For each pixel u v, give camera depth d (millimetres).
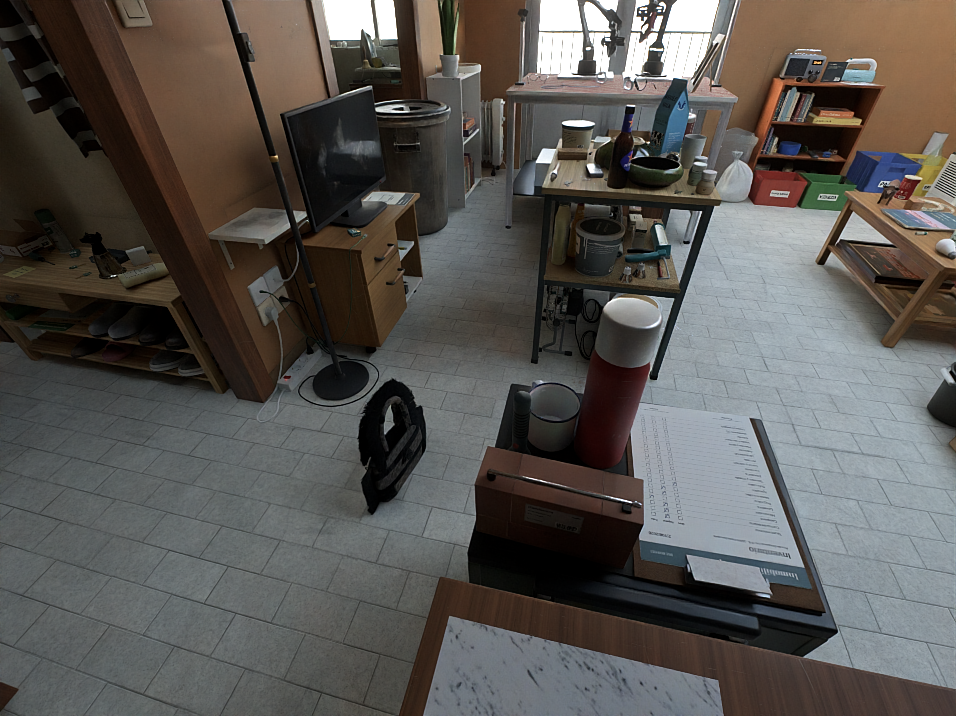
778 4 2944
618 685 346
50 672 964
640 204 1318
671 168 1378
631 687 345
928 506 1275
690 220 2637
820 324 2028
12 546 1201
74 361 1859
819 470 1383
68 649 1001
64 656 990
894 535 1206
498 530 566
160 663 981
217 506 1302
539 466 532
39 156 1528
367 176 1813
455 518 1267
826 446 1459
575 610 392
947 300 1932
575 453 691
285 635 1028
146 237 1662
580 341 1939
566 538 532
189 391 1704
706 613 497
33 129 1459
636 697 340
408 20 2493
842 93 3137
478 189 3605
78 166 1518
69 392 1704
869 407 1600
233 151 1355
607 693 342
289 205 1269
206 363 1586
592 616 388
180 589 1111
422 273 2265
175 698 929
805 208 3217
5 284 1538
